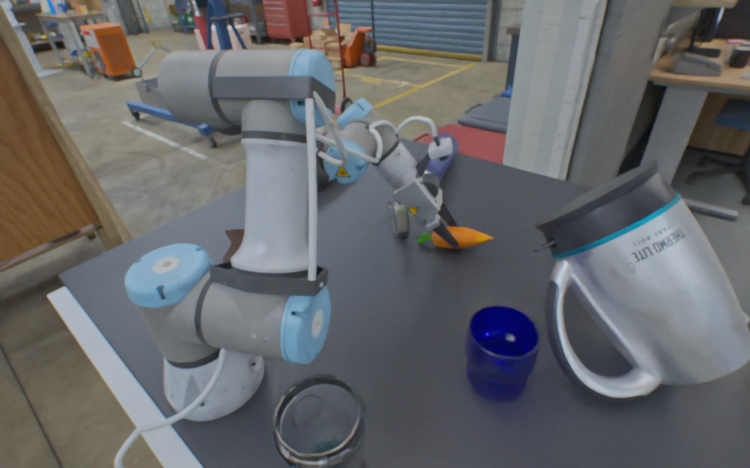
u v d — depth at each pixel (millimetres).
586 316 619
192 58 405
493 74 5092
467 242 747
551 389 523
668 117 2243
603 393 483
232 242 788
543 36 1105
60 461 1386
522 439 472
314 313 426
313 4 7083
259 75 380
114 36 5749
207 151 3571
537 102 1199
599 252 461
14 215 1830
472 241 746
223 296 421
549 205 882
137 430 494
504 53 5518
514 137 1298
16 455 1408
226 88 389
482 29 5459
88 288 743
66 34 6984
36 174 1841
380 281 712
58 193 1930
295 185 408
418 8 5931
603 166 1629
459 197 933
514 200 908
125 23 9939
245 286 401
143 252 827
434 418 500
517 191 939
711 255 448
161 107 4304
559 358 498
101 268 791
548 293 513
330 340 610
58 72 6795
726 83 1991
